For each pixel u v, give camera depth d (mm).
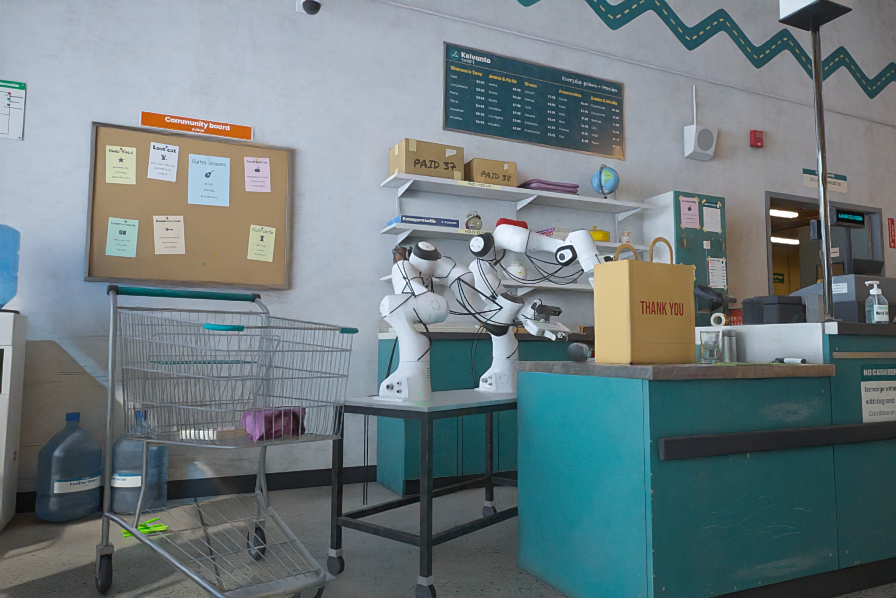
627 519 1843
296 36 3877
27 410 3154
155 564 2378
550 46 4678
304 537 2724
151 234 3437
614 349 2043
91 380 3280
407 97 4159
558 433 2169
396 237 4035
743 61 5543
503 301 2507
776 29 5760
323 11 3962
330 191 3892
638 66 5026
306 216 3817
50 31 3324
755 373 1945
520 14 4588
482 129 4373
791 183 5684
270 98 3781
